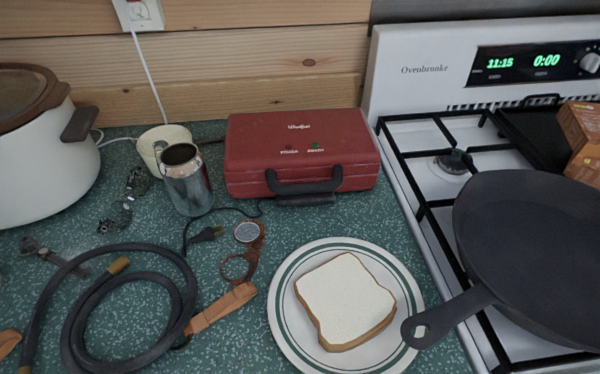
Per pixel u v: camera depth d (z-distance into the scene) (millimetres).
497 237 485
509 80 708
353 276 444
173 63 671
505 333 442
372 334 405
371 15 655
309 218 559
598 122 578
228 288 470
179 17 613
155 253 509
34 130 466
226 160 519
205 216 560
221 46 661
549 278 439
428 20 677
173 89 690
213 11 614
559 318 402
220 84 696
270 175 517
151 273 471
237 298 434
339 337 389
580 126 572
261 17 633
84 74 663
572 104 618
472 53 659
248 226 546
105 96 680
